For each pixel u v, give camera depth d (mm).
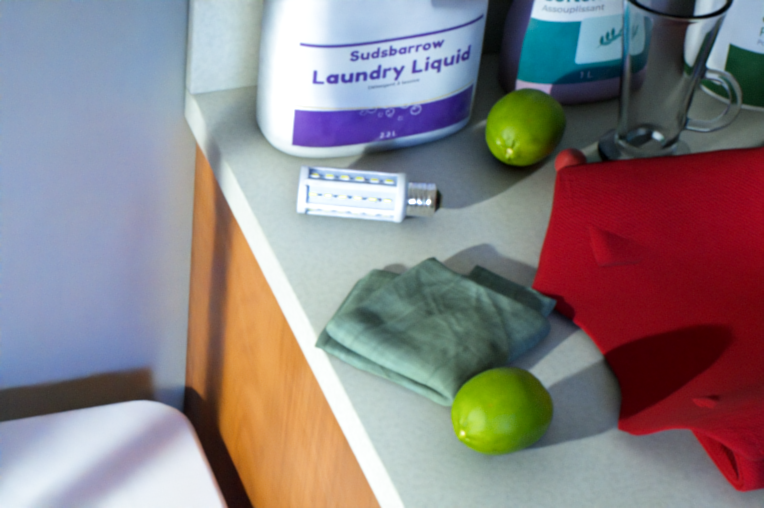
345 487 1560
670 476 1422
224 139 1722
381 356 1493
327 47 1629
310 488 1648
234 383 1822
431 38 1643
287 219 1641
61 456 1850
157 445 1858
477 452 1442
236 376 1812
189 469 1835
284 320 1647
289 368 1654
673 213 1569
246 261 1727
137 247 1884
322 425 1592
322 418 1589
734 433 1389
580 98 1743
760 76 1717
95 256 1880
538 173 1681
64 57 1742
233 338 1802
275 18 1641
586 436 1453
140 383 1987
